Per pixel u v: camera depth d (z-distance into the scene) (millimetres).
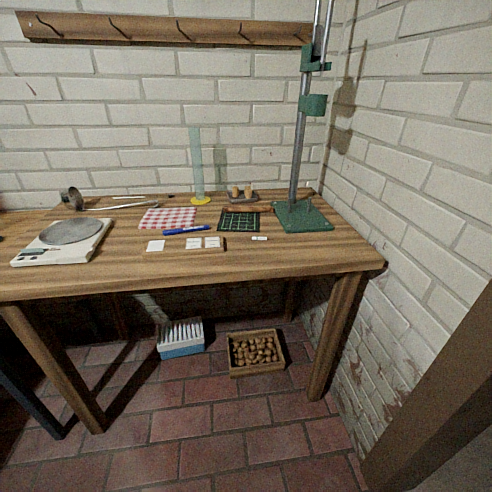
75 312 1335
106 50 785
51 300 631
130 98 861
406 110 602
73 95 833
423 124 559
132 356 1290
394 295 684
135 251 681
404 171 620
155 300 1368
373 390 818
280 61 862
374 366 800
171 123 919
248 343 1327
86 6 726
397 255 664
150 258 655
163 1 744
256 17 792
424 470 755
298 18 808
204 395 1135
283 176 1086
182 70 838
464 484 889
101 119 881
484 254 449
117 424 1035
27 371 1221
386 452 760
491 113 424
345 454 960
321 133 1011
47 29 727
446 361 535
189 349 1273
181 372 1224
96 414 952
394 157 650
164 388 1158
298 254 677
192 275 602
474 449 975
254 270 620
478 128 447
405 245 633
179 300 1390
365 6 724
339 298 766
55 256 624
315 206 941
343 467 927
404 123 613
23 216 957
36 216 958
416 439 635
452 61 483
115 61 802
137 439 992
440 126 519
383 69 668
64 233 704
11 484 878
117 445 975
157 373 1219
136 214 869
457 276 502
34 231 765
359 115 785
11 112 836
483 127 439
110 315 1376
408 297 635
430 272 567
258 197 1009
